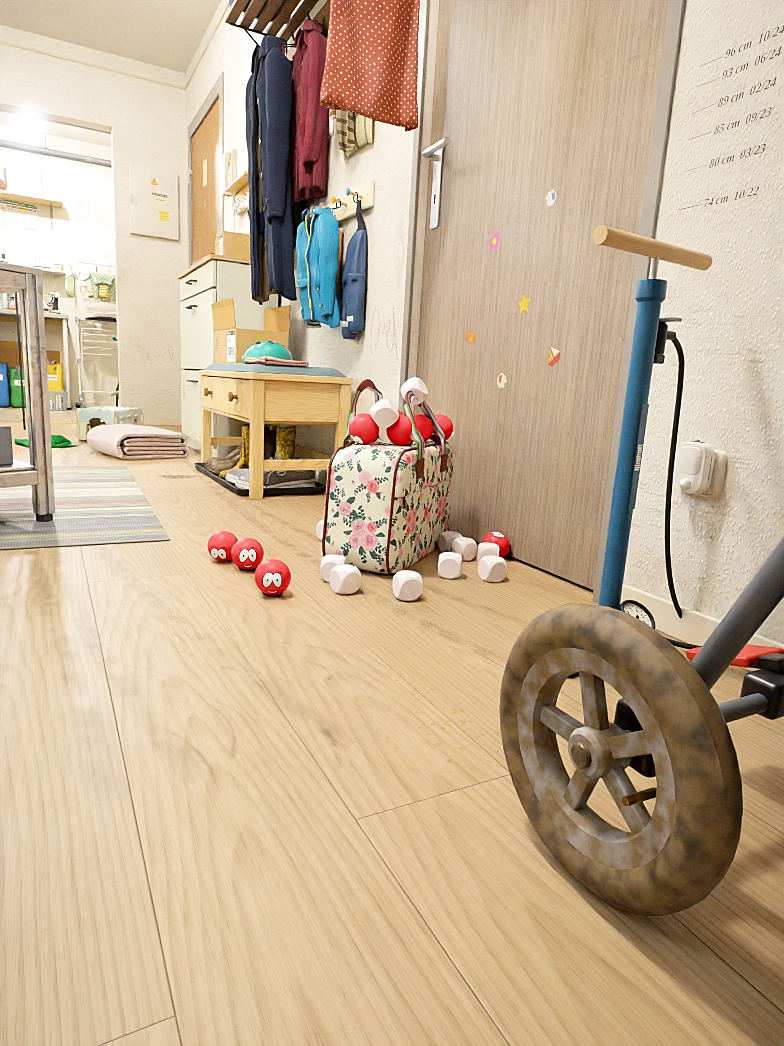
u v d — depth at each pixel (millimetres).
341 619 1154
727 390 1053
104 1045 408
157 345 4822
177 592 1246
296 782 683
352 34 1531
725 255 1044
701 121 1070
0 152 5770
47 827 596
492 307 1637
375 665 975
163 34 4022
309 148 2321
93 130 4519
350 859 578
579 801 564
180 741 747
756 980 480
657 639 487
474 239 1690
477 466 1729
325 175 2412
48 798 636
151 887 534
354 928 505
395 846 597
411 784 691
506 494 1625
